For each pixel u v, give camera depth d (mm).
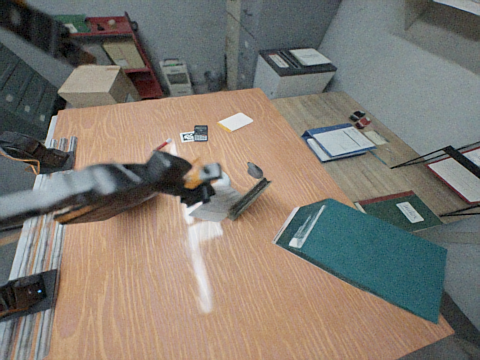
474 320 952
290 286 503
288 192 671
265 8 1017
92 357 411
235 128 839
